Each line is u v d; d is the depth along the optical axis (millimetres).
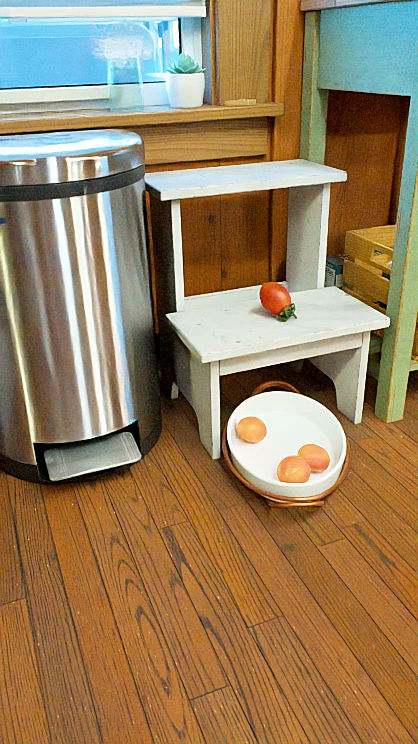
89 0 1226
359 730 747
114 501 1138
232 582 959
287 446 1252
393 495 1134
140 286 1121
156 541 1043
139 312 1133
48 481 1177
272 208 1514
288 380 1534
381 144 1568
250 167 1336
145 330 1167
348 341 1244
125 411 1169
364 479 1178
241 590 944
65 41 2402
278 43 1350
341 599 925
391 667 822
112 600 933
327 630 876
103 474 1193
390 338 1270
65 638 875
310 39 1333
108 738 746
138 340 1148
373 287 1399
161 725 759
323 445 1252
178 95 1304
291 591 940
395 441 1287
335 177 1263
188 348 1255
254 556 1006
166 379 1469
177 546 1031
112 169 978
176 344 1331
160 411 1327
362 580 956
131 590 949
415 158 1099
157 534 1058
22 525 1086
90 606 924
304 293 1358
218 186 1180
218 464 1231
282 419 1343
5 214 945
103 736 748
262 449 1245
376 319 1221
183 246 1488
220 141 1395
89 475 1189
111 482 1188
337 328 1190
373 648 849
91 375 1095
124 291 1079
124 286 1076
